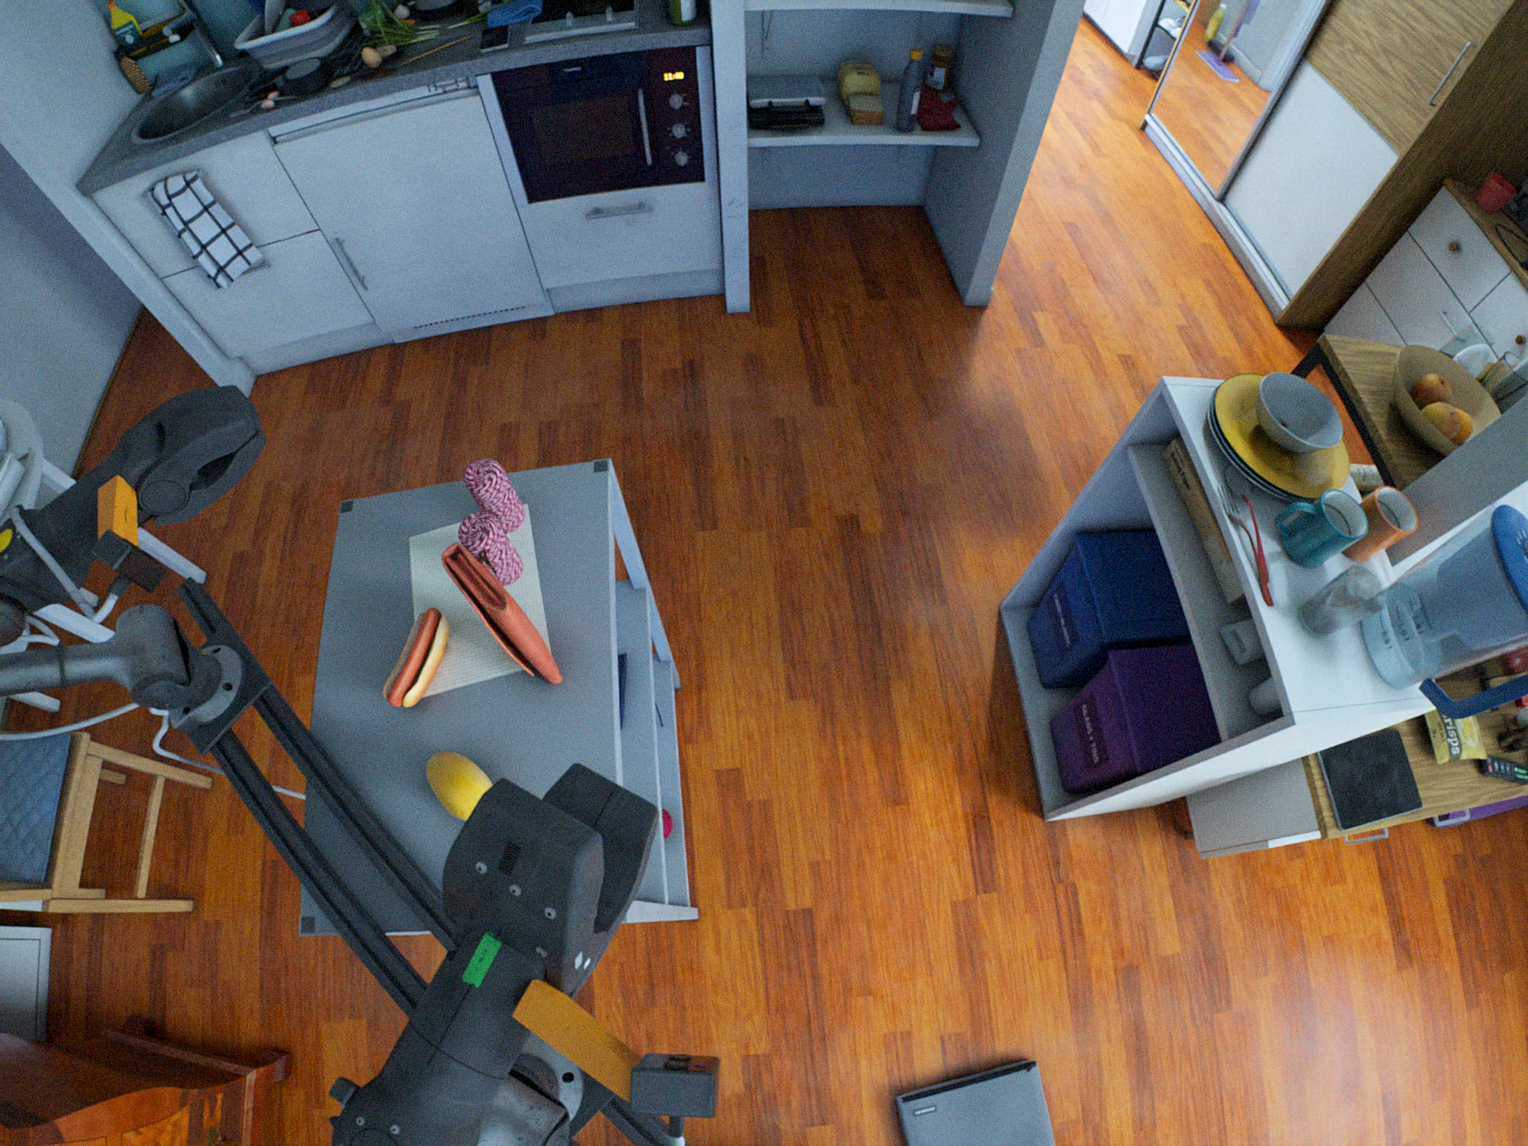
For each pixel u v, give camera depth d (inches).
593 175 61.90
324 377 80.86
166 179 49.67
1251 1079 54.01
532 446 75.53
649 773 41.93
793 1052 56.68
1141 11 95.57
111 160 47.87
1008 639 66.88
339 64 48.66
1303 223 72.19
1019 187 63.85
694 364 78.61
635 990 58.47
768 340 79.62
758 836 62.22
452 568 23.35
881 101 64.61
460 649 30.45
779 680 66.47
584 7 49.78
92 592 72.47
